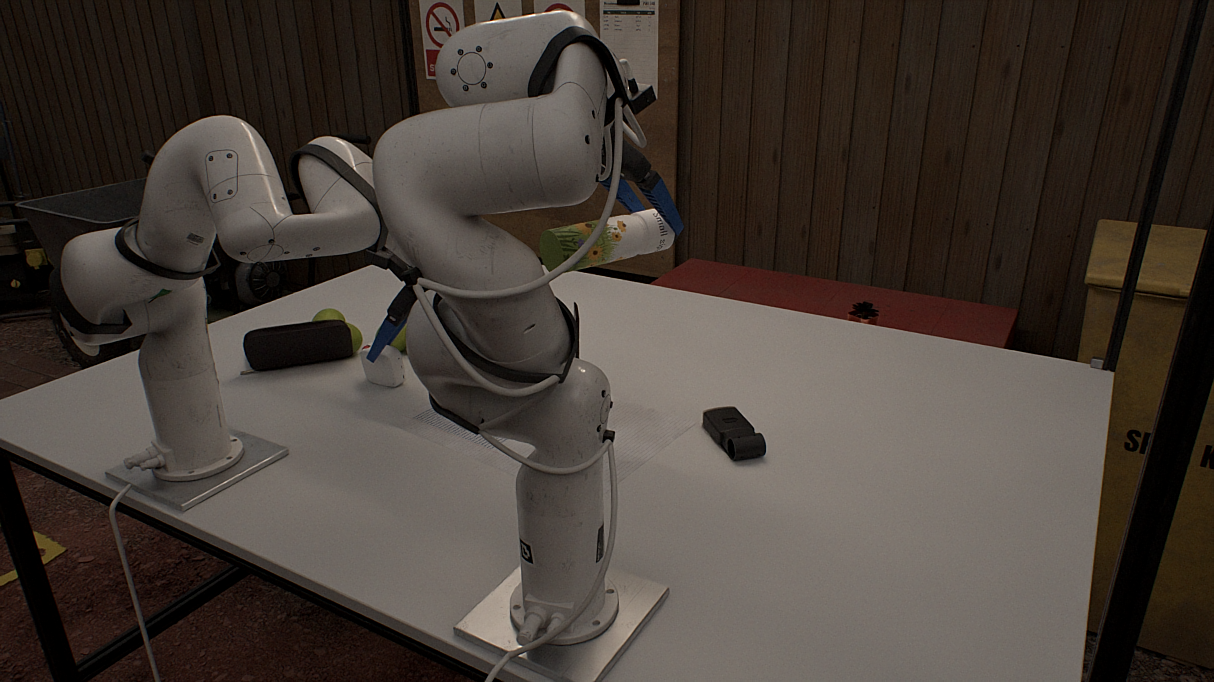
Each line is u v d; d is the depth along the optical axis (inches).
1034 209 91.20
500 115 24.83
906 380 61.21
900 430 54.46
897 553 42.85
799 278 102.95
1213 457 69.49
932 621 38.35
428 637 37.99
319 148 40.86
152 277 41.70
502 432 34.19
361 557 42.90
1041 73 86.71
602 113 27.02
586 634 36.59
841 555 42.72
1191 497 71.60
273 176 39.03
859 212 100.83
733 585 40.66
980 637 37.42
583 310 74.74
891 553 42.85
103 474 50.46
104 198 145.28
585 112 25.07
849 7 93.61
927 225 97.44
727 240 110.78
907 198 97.41
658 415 56.55
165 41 153.29
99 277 40.15
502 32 27.53
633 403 58.18
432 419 56.30
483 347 28.81
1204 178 83.03
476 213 26.27
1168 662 78.28
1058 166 88.85
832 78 97.15
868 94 95.78
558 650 36.23
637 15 104.22
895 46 92.58
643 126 108.99
